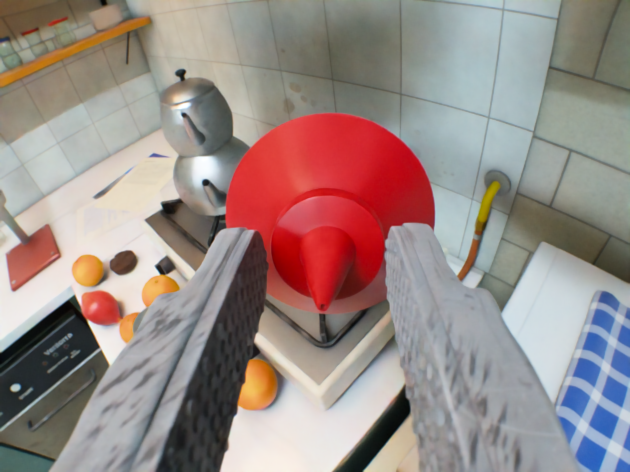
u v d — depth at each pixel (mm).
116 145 1213
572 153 385
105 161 1185
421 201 115
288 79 685
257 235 94
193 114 515
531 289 340
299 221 98
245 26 668
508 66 374
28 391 758
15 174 963
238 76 803
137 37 1076
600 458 208
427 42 432
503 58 372
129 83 1140
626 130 315
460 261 645
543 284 342
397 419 644
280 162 109
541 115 388
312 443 447
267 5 588
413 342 65
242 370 75
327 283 78
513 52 358
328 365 441
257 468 428
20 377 727
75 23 902
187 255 624
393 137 112
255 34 664
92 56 992
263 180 111
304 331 471
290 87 697
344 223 98
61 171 1090
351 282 105
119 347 593
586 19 281
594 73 308
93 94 1059
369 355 484
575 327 299
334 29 526
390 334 516
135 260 742
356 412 471
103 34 841
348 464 485
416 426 59
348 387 500
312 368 440
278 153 110
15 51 813
